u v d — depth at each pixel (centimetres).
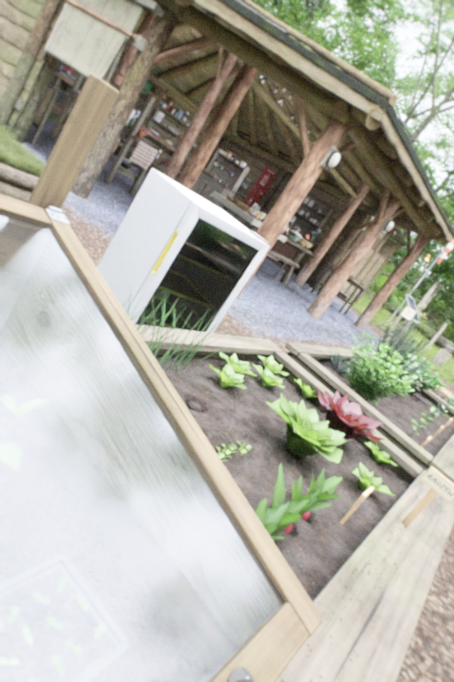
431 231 836.6
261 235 499.4
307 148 479.4
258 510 74.2
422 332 1682.3
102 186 654.9
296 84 461.1
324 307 737.8
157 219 209.3
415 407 265.0
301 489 90.1
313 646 58.8
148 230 212.3
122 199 657.0
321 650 59.0
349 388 188.5
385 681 60.8
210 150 581.9
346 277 724.5
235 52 462.5
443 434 247.3
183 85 1153.3
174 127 1210.5
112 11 478.2
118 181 786.8
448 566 249.8
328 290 730.4
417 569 91.5
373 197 1059.1
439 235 903.6
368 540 90.2
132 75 471.9
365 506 117.5
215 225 202.9
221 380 128.6
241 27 424.5
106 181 695.0
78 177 502.8
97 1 490.1
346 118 461.7
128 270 216.3
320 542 90.9
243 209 703.9
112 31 471.9
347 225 1112.0
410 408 257.8
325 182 1221.2
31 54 531.6
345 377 204.6
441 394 493.5
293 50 427.9
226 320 419.6
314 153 474.6
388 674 62.2
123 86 477.2
